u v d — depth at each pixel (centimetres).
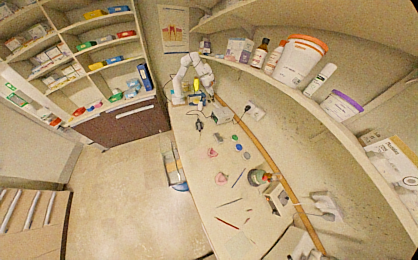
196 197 35.0
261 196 34.9
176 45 71.6
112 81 67.2
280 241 16.7
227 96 76.0
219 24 33.0
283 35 17.8
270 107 39.8
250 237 21.7
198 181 40.4
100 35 28.9
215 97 95.8
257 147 55.9
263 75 21.2
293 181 31.3
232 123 70.7
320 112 10.0
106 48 40.0
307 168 24.2
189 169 44.2
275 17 12.8
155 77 93.5
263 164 47.9
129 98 70.3
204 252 46.7
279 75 18.8
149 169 105.6
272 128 42.0
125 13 22.6
